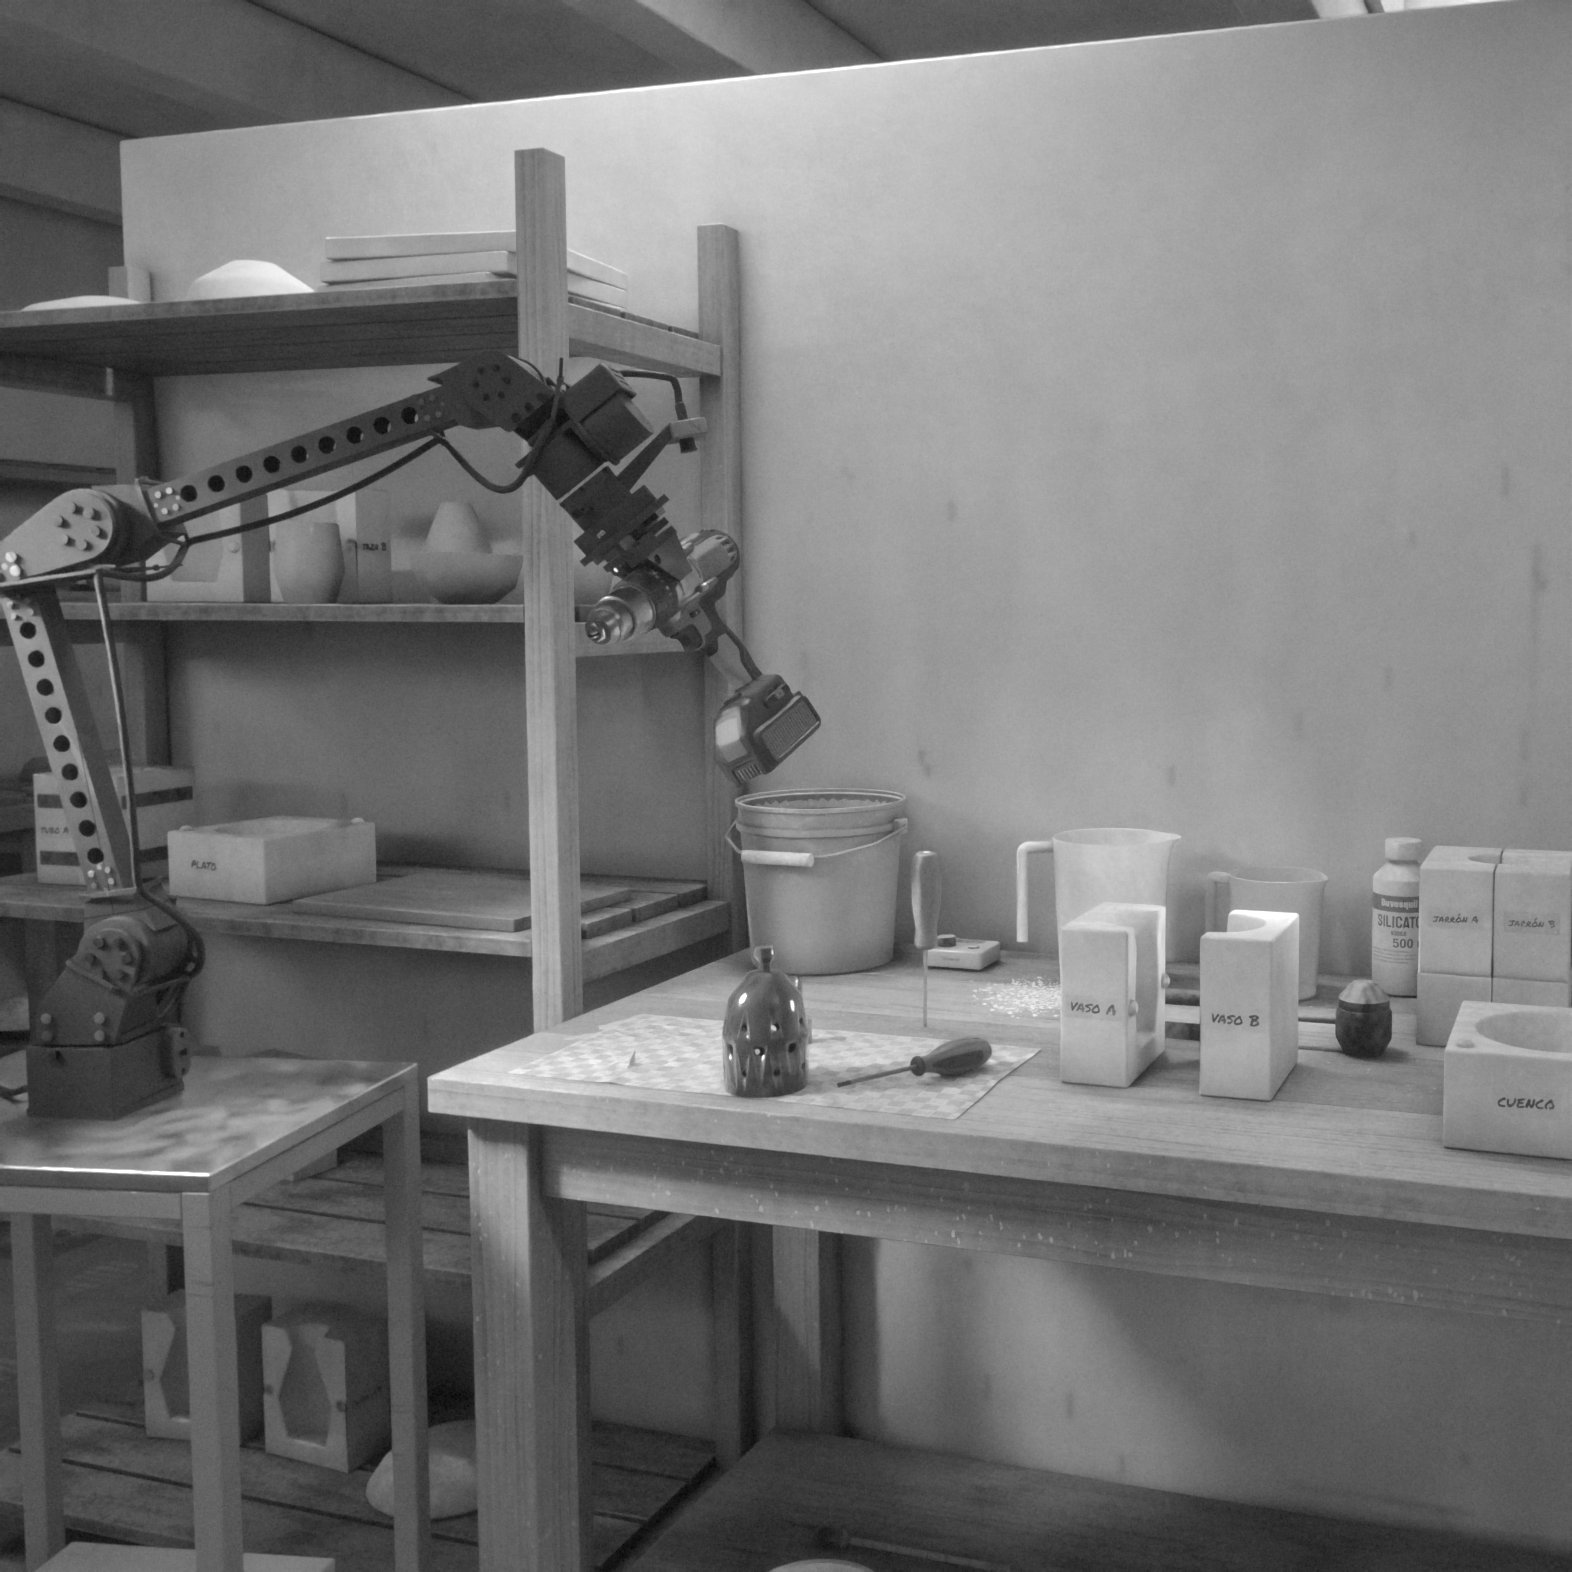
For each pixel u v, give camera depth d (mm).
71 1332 2901
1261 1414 2074
